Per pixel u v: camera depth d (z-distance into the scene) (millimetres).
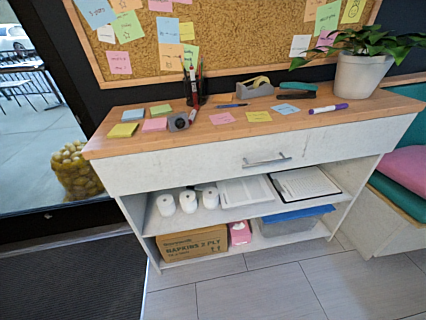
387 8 746
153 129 572
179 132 561
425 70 935
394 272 1012
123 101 785
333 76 872
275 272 1040
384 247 940
